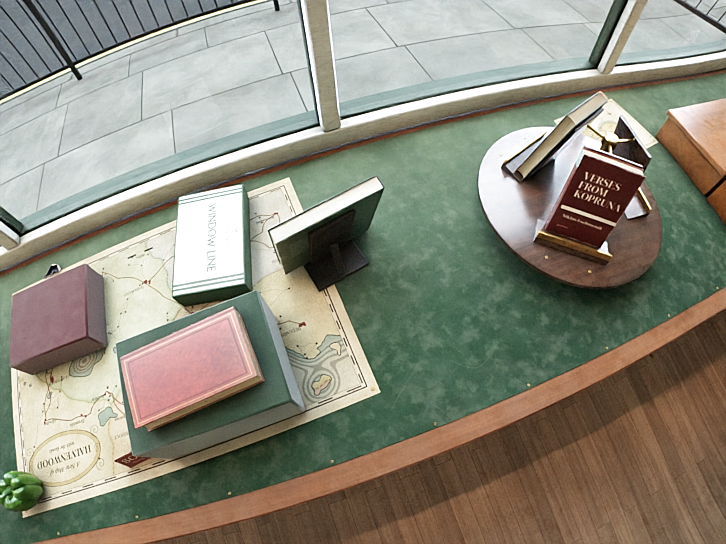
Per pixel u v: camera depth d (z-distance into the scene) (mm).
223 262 826
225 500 679
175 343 623
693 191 924
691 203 906
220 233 859
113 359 808
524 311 805
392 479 1231
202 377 597
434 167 984
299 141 973
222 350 614
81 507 670
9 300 893
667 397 1264
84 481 694
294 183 985
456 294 831
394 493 1212
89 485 690
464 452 1253
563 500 1156
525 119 1052
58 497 678
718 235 859
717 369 1285
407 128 1105
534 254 779
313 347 798
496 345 778
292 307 839
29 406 765
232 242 847
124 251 930
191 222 878
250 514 667
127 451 721
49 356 755
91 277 838
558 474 1194
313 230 679
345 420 733
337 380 767
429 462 1247
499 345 778
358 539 1155
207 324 635
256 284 867
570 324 786
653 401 1264
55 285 808
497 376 751
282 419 731
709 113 917
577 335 775
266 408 614
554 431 1258
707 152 850
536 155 787
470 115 1067
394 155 1008
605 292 812
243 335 626
